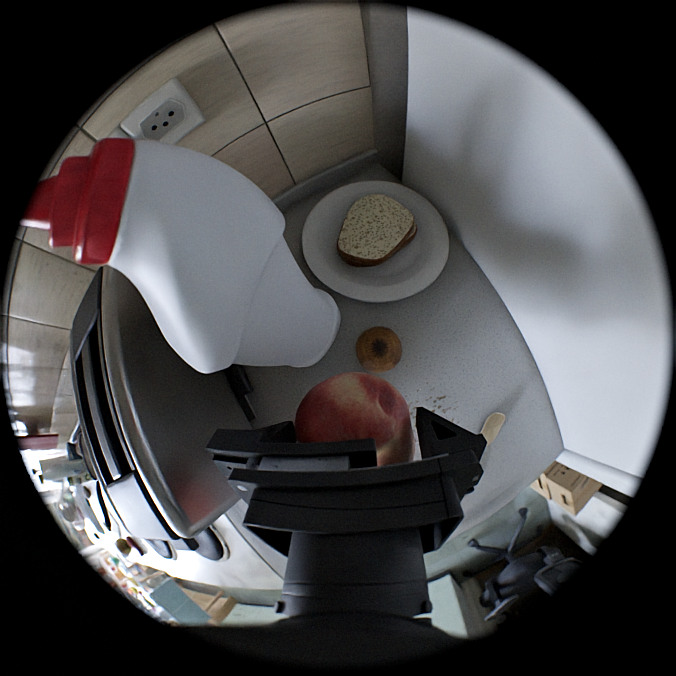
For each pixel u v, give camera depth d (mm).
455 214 239
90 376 119
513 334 239
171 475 106
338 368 272
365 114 207
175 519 86
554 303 156
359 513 60
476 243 238
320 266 276
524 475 203
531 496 828
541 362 215
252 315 98
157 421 124
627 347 71
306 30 62
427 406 248
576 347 142
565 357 165
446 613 423
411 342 262
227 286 73
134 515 90
